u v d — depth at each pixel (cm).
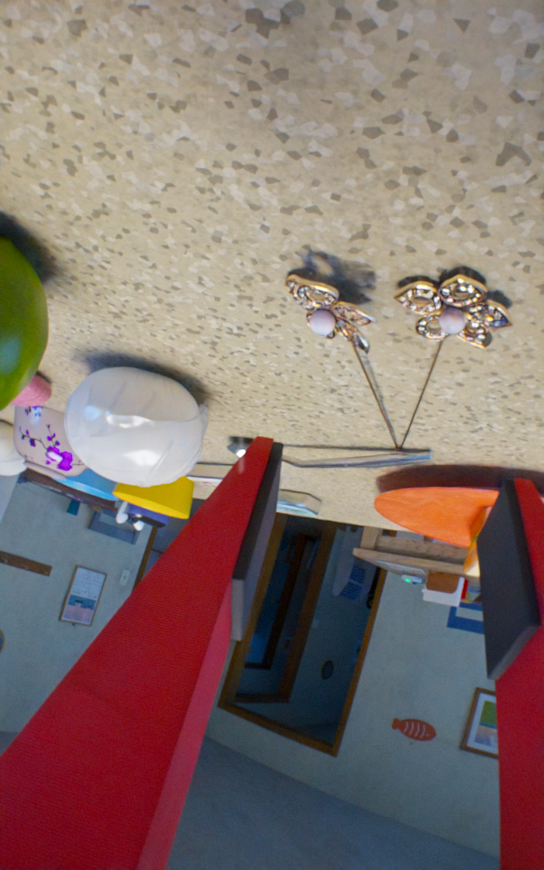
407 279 15.4
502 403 21.1
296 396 26.9
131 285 20.5
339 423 28.8
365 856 257.8
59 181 15.1
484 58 8.2
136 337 25.3
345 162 11.8
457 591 206.1
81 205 16.1
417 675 367.2
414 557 217.7
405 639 384.8
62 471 47.9
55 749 5.1
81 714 5.5
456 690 346.9
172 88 10.9
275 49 9.3
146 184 14.4
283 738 399.5
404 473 34.3
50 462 46.4
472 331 16.2
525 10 7.1
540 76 8.2
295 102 10.5
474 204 11.8
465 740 325.5
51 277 21.5
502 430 23.6
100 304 22.9
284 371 24.4
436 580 212.2
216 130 11.9
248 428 34.4
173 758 5.3
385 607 405.1
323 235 14.7
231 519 8.3
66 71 10.9
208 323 21.9
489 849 282.6
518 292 14.3
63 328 26.7
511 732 6.9
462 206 12.0
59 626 335.7
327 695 616.8
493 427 23.6
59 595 336.6
